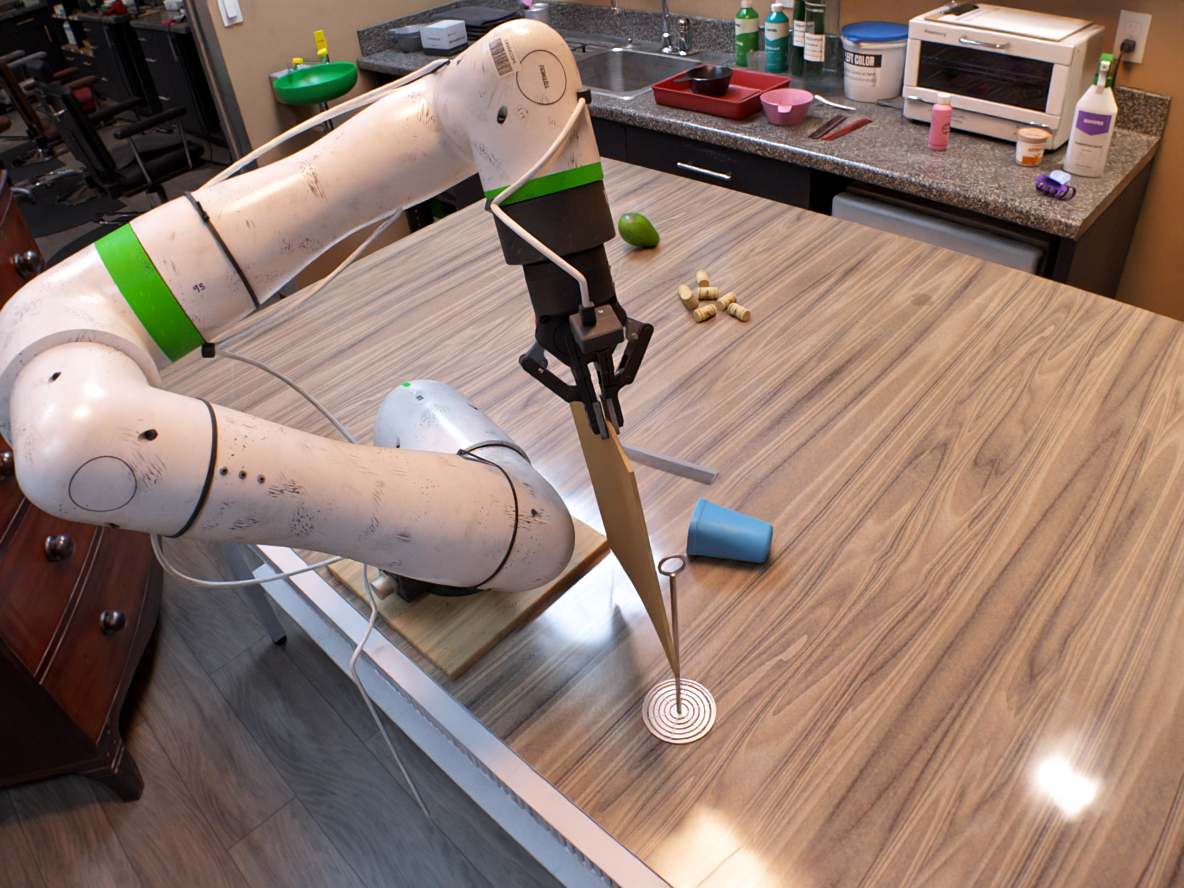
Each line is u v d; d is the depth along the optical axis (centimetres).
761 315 148.0
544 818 80.2
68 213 469.9
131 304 63.2
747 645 93.7
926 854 72.8
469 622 98.3
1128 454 110.9
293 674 194.5
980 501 107.2
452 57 283.1
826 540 104.9
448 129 71.7
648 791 81.1
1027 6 184.8
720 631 95.7
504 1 312.9
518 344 148.1
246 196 67.6
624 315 73.6
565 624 98.7
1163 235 188.8
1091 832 71.9
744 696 88.6
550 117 64.0
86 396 51.0
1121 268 198.1
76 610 159.6
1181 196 181.0
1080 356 129.7
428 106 72.7
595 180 67.5
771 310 149.0
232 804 168.3
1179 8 160.7
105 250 63.7
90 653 161.8
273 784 171.6
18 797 171.3
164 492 53.8
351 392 141.6
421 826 162.0
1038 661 87.4
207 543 233.1
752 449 120.0
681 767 82.8
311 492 62.1
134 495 52.5
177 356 68.9
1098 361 128.2
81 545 166.2
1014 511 105.2
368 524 66.2
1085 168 160.8
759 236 172.2
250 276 68.3
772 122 198.2
